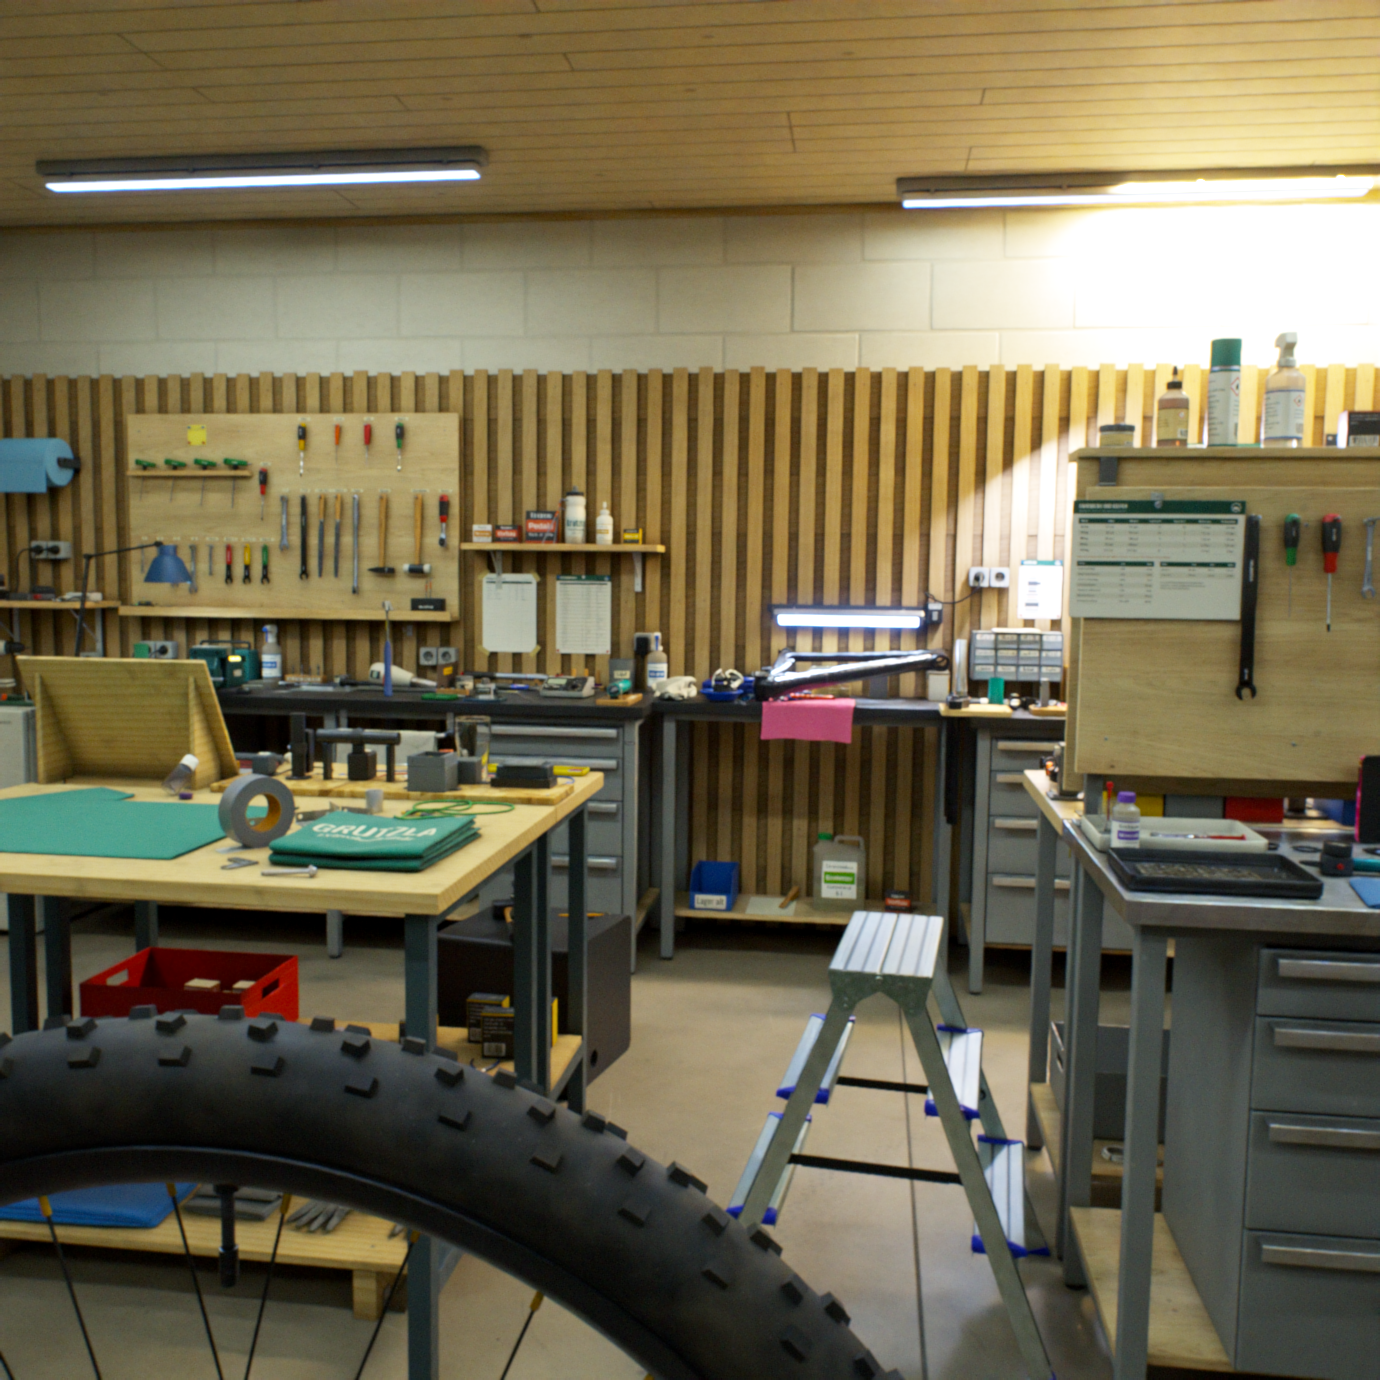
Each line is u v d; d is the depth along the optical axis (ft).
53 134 13.159
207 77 11.577
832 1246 8.530
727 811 15.948
